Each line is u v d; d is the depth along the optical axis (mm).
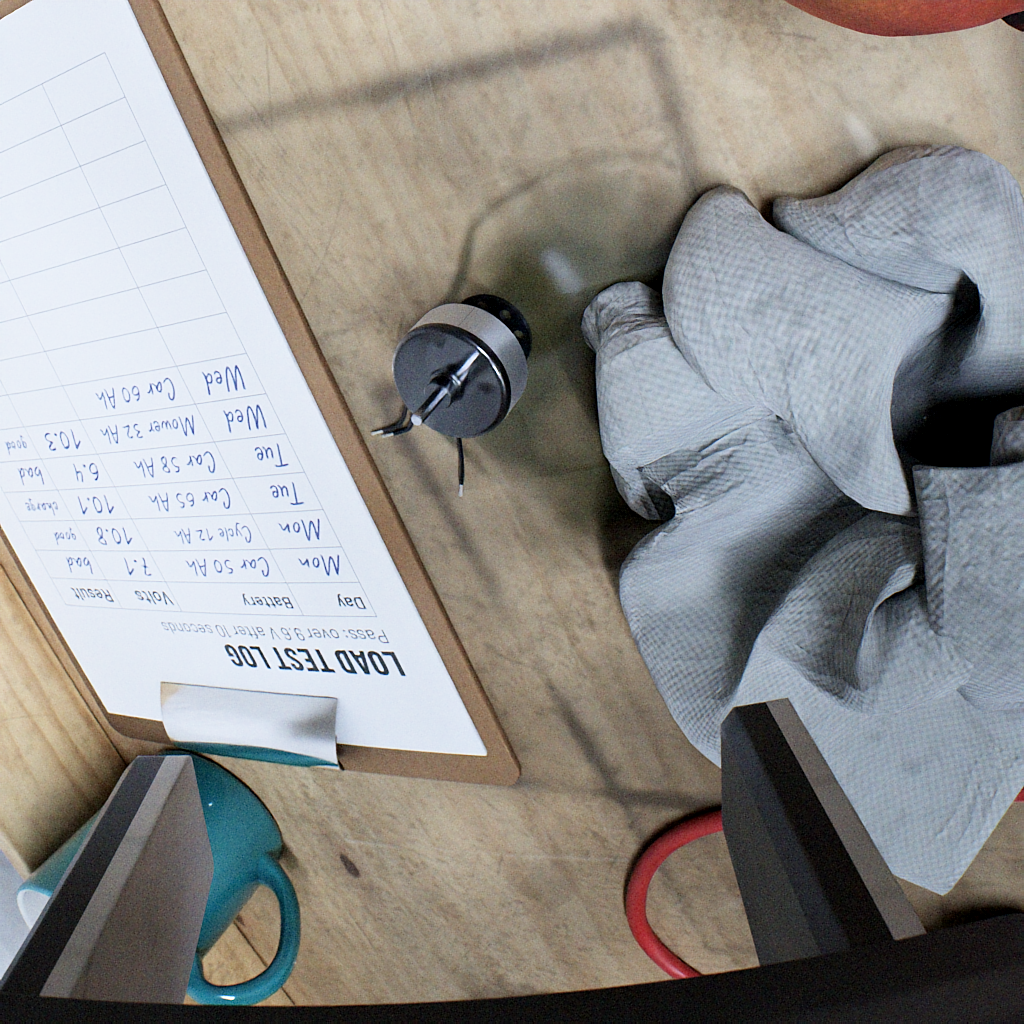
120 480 419
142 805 123
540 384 303
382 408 339
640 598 282
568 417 301
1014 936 61
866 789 253
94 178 373
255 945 506
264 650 404
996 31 212
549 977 385
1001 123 217
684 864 326
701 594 275
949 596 197
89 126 367
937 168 210
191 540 406
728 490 250
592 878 353
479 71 286
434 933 416
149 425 398
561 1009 67
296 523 370
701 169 260
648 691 314
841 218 220
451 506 335
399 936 431
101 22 350
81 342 405
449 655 352
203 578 410
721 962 330
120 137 360
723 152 256
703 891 325
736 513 253
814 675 230
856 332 210
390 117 306
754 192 254
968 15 156
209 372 371
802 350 214
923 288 216
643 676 313
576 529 311
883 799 251
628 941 353
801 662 236
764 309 220
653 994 66
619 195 274
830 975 64
